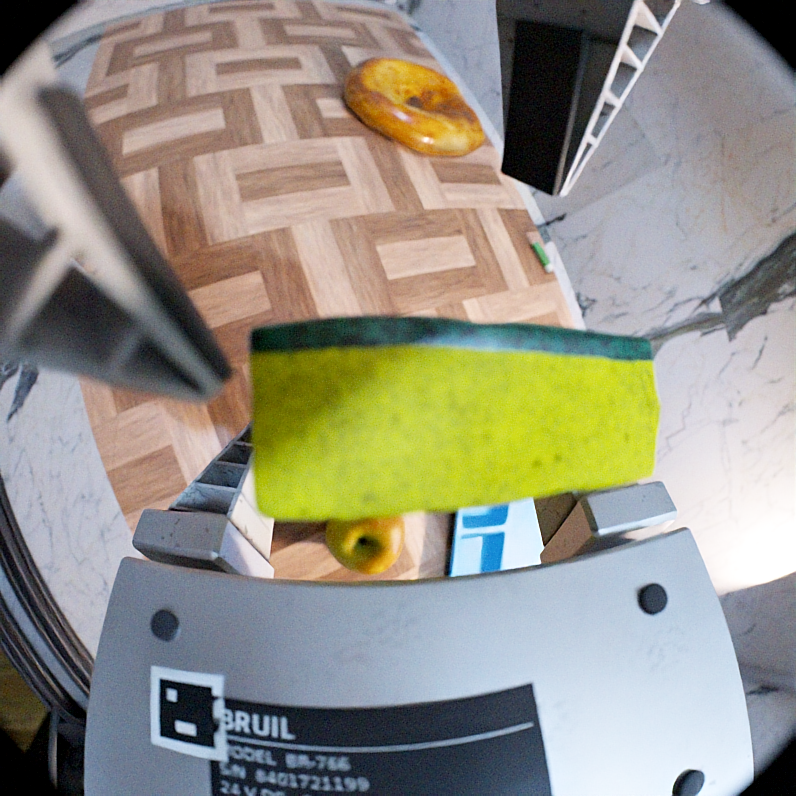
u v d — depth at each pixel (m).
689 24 0.101
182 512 0.070
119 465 0.224
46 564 0.175
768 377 0.241
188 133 0.251
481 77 0.402
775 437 0.244
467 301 0.383
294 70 0.305
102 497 0.215
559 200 0.423
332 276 0.318
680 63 0.154
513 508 0.390
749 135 0.143
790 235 0.159
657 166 0.270
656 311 0.364
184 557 0.062
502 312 0.405
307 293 0.306
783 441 0.233
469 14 0.323
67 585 0.183
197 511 0.074
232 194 0.276
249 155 0.283
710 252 0.263
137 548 0.061
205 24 0.238
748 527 0.291
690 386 0.351
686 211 0.267
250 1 0.266
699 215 0.255
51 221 0.187
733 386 0.291
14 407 0.174
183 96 0.243
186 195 0.255
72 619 0.177
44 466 0.188
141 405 0.237
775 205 0.160
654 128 0.242
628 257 0.370
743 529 0.299
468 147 0.380
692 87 0.164
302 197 0.308
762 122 0.118
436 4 0.349
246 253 0.283
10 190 0.148
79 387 0.211
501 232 0.420
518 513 0.393
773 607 0.233
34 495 0.179
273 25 0.288
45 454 0.190
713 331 0.297
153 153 0.235
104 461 0.218
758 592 0.265
